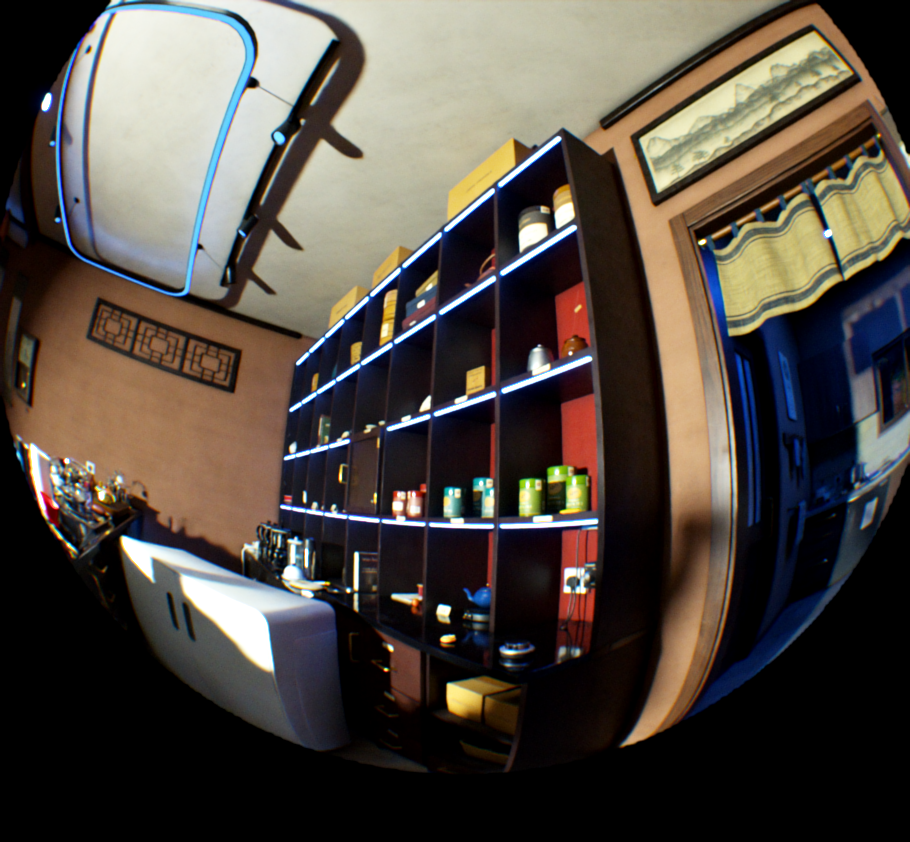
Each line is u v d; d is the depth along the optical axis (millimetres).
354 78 1572
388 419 1919
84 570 436
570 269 1521
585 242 1246
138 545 959
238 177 2053
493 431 1739
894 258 2048
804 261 912
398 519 1590
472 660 715
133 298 2881
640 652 790
